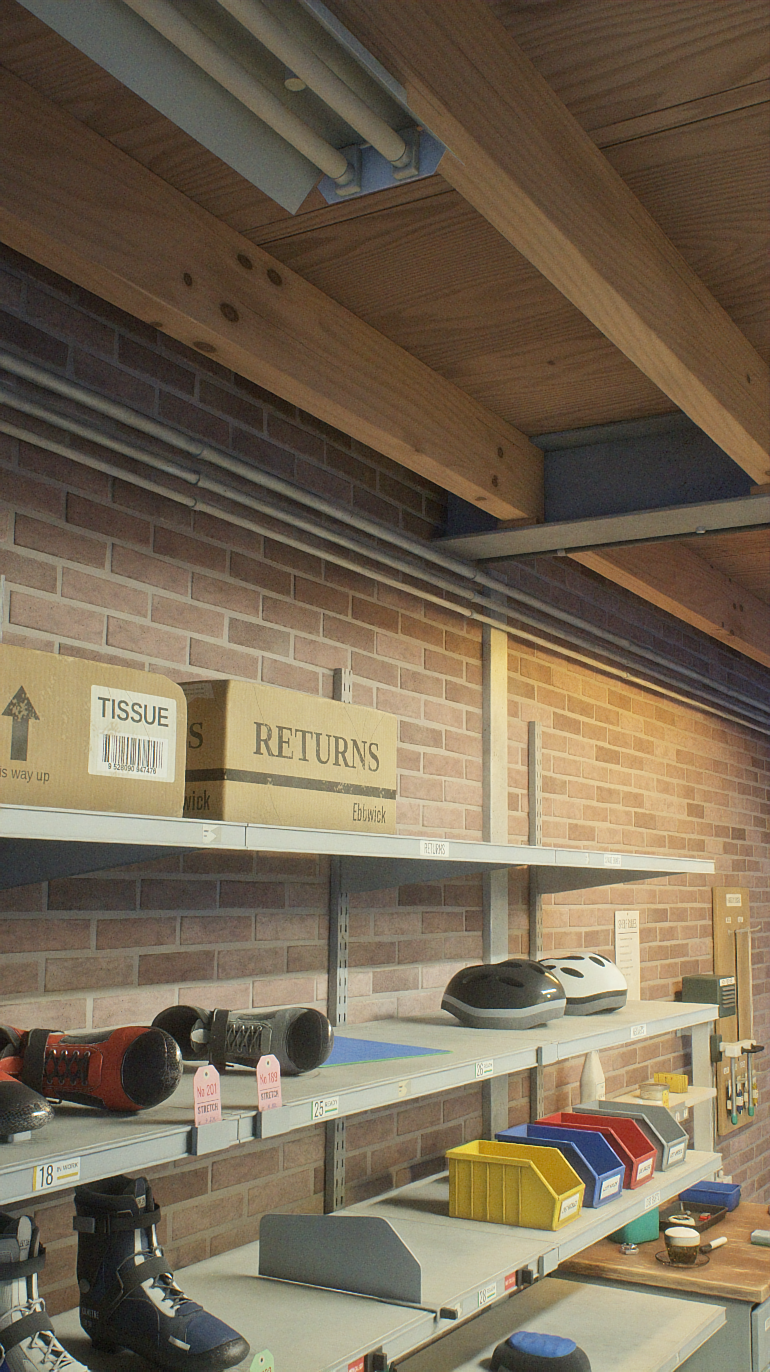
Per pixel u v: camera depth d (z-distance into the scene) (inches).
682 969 185.72
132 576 91.38
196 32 48.50
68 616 85.78
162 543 94.42
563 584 157.56
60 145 72.60
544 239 71.09
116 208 76.27
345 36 53.52
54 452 83.57
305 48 49.47
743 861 215.25
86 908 85.59
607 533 124.60
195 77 51.81
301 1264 86.59
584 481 125.58
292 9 49.28
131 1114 65.40
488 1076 89.03
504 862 93.23
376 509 120.74
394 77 57.06
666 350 85.47
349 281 93.46
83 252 73.64
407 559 125.32
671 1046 179.87
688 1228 139.23
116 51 48.94
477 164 63.82
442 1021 113.17
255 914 101.23
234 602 101.25
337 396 95.83
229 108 53.74
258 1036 79.19
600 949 160.50
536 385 112.30
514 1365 109.84
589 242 74.02
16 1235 64.69
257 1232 98.88
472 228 85.77
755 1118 211.83
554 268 74.38
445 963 126.73
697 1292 133.21
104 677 62.77
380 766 83.88
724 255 89.02
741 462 107.53
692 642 199.29
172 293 80.20
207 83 52.33
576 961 121.78
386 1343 76.19
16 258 83.81
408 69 56.59
